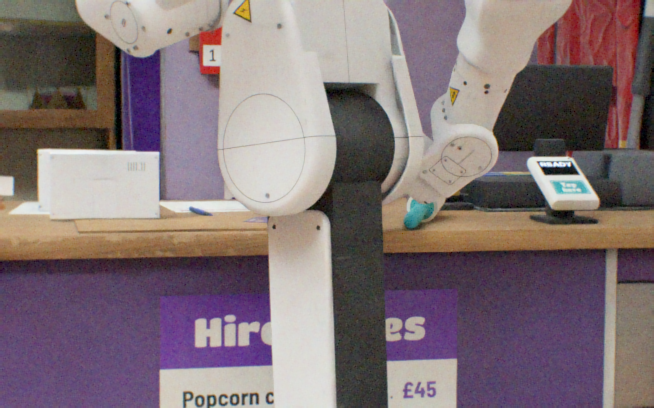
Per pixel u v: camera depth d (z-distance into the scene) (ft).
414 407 6.798
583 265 6.943
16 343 6.349
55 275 6.365
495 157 5.870
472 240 6.720
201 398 6.558
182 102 11.408
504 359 6.886
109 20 5.359
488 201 7.744
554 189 7.034
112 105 14.194
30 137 15.129
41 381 6.387
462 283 6.808
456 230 6.704
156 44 5.261
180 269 6.492
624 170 7.919
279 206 5.252
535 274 6.890
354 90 5.696
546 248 6.811
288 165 5.212
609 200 7.902
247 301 6.573
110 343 6.445
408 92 5.662
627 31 10.110
